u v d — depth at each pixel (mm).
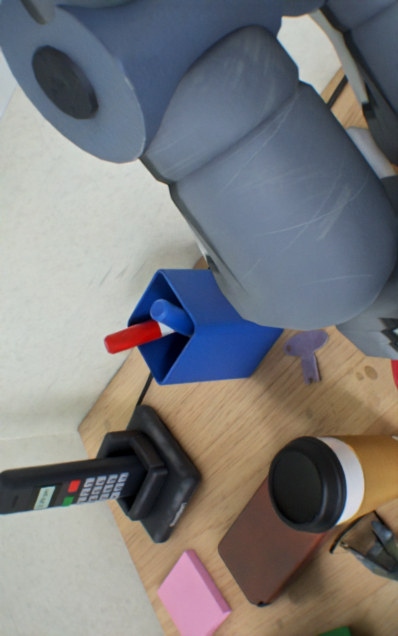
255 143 62
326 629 692
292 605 724
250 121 62
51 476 773
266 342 725
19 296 754
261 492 729
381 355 86
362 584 661
